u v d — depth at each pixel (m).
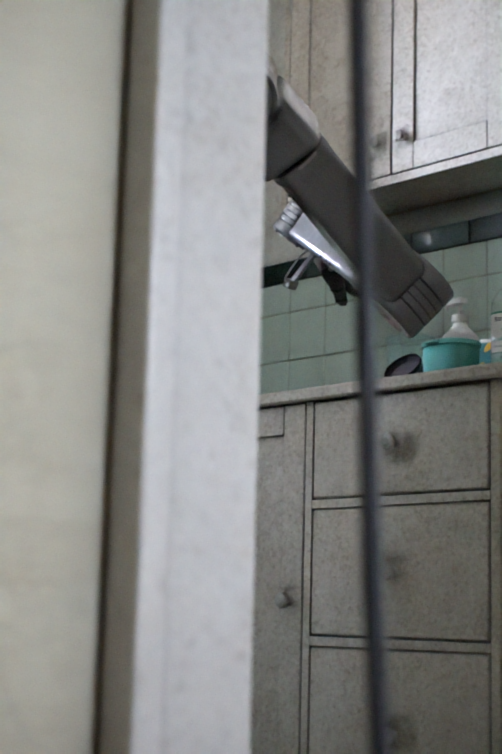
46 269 0.620
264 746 2.550
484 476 2.269
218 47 0.682
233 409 0.662
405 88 2.781
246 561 0.657
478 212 2.822
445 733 2.254
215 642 0.639
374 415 0.377
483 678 2.215
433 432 2.359
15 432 0.600
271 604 2.588
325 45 2.976
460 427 2.319
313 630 2.494
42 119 0.628
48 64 0.634
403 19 2.812
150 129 0.645
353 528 2.459
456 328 2.670
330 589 2.478
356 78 0.391
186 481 0.637
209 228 0.664
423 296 2.272
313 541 2.524
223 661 0.641
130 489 0.618
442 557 2.308
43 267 0.619
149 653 0.605
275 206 3.263
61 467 0.614
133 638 0.603
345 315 3.042
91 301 0.636
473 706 2.222
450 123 2.691
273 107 2.058
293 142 2.081
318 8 3.008
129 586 0.610
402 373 2.524
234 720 0.641
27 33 0.627
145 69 0.654
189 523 0.636
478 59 2.663
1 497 0.591
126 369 0.633
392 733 2.309
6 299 0.604
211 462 0.649
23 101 0.622
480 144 2.622
